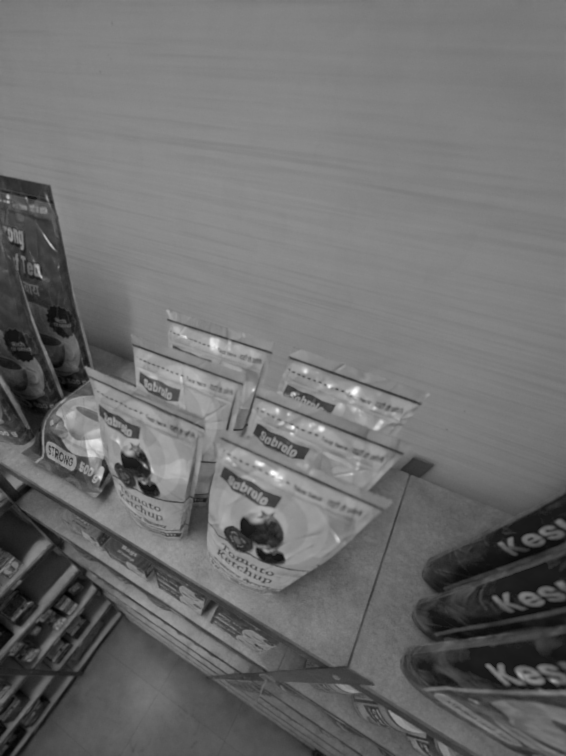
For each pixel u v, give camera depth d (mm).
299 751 1924
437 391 379
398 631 349
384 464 238
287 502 229
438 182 262
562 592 214
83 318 622
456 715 300
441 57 221
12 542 1052
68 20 311
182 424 244
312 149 287
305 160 294
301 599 367
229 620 509
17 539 1058
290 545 250
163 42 287
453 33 212
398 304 337
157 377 304
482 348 326
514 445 377
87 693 2078
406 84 236
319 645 340
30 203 362
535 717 226
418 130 248
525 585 233
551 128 218
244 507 255
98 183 412
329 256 338
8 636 1150
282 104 276
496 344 318
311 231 331
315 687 545
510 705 235
